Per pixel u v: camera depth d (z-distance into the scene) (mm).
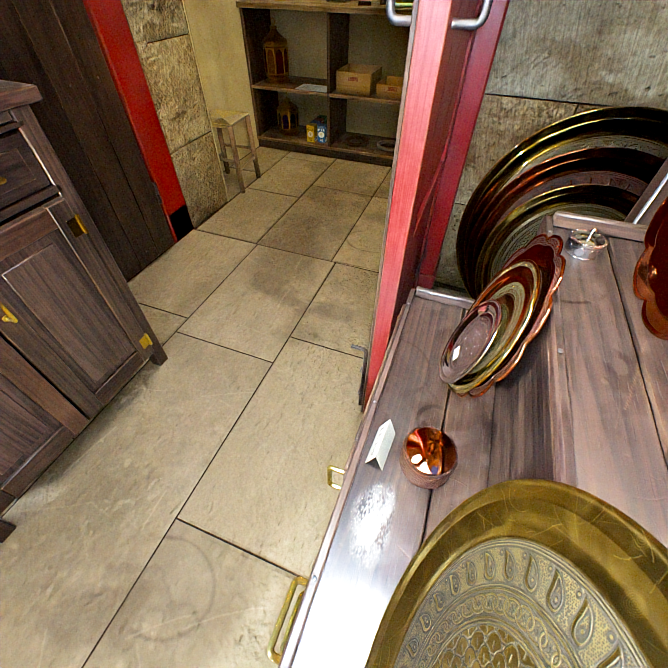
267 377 1283
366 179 2423
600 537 195
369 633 363
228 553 906
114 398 1220
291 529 945
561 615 198
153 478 1033
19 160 723
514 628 222
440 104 624
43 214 775
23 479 896
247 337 1416
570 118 1044
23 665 761
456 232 1438
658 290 395
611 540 187
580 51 953
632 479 276
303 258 1787
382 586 390
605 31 912
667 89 945
